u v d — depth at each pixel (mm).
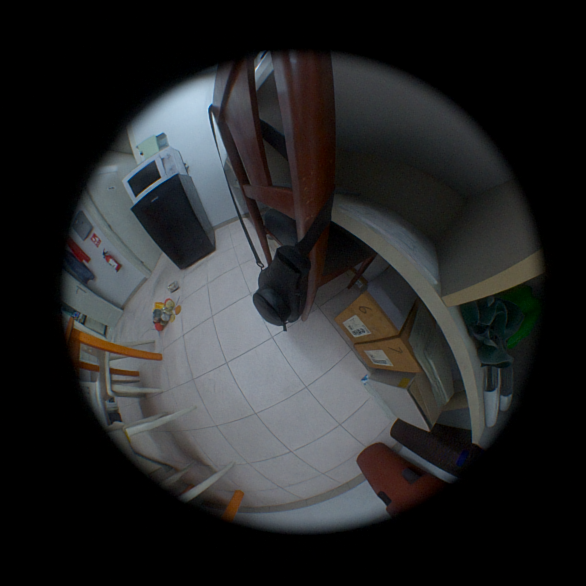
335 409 350
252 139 54
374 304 305
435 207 152
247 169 134
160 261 838
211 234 876
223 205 977
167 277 688
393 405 267
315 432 272
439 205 133
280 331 565
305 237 118
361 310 371
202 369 381
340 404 365
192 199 446
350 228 156
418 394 163
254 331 551
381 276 359
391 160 161
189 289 644
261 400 360
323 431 275
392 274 373
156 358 254
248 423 269
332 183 75
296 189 84
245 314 597
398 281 359
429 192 137
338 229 255
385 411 299
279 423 296
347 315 470
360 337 456
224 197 899
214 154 369
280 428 279
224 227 1179
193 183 446
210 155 351
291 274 155
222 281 706
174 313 516
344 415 326
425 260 102
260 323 578
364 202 254
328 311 643
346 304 674
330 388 417
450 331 61
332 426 291
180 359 365
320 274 232
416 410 131
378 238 124
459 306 63
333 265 258
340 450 183
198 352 428
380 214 182
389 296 318
